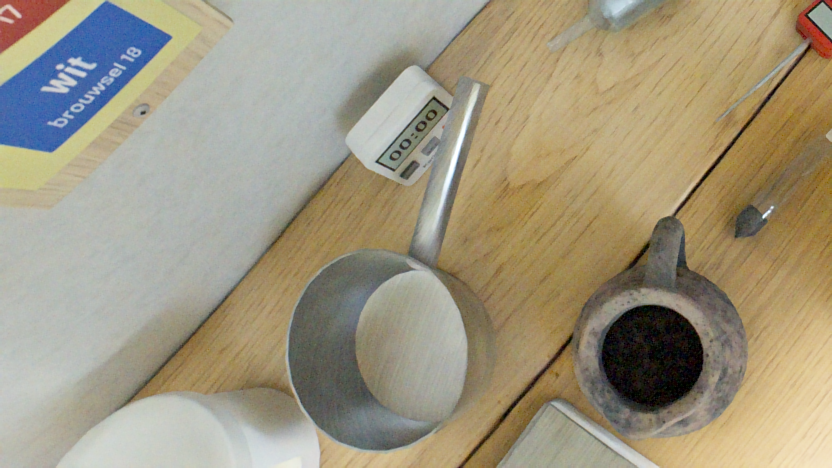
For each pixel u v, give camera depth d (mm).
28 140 223
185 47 266
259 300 390
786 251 424
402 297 398
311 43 351
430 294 400
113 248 292
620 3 489
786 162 447
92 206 269
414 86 385
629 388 374
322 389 328
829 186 442
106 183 269
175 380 365
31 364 290
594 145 448
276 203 394
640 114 457
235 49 302
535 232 423
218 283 379
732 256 422
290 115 365
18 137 219
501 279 409
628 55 474
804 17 470
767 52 478
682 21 485
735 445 374
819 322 406
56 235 261
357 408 342
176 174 305
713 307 347
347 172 431
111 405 353
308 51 352
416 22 429
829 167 447
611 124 454
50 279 271
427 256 353
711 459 370
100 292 299
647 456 369
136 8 234
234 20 292
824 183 442
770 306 410
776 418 381
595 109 458
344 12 362
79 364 314
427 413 368
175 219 319
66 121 231
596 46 476
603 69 469
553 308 404
